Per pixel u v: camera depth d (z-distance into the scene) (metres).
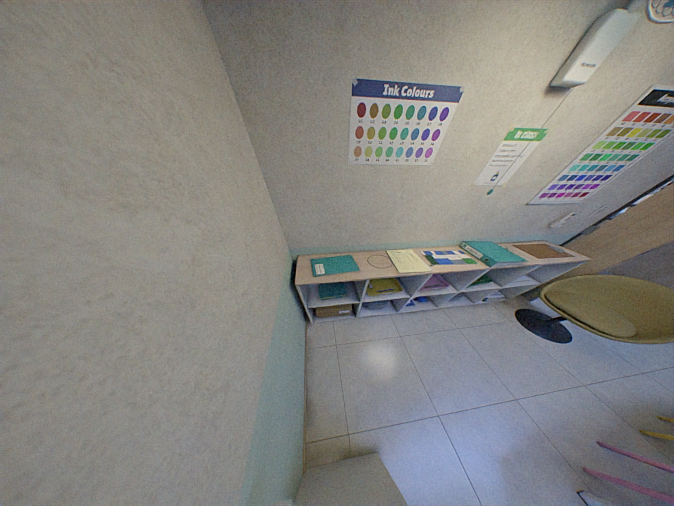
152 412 0.190
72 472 0.130
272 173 0.719
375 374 1.221
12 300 0.113
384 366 1.267
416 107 0.603
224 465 0.293
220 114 0.420
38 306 0.123
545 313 1.712
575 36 0.516
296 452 0.745
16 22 0.128
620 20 0.475
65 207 0.142
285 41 0.453
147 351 0.192
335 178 0.773
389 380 1.191
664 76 0.628
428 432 0.977
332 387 1.150
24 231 0.121
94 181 0.163
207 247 0.314
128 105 0.202
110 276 0.167
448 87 0.571
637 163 0.932
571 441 0.958
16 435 0.109
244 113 0.556
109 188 0.174
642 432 0.988
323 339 1.434
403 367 1.264
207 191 0.334
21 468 0.109
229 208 0.411
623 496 0.808
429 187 0.878
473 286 1.437
